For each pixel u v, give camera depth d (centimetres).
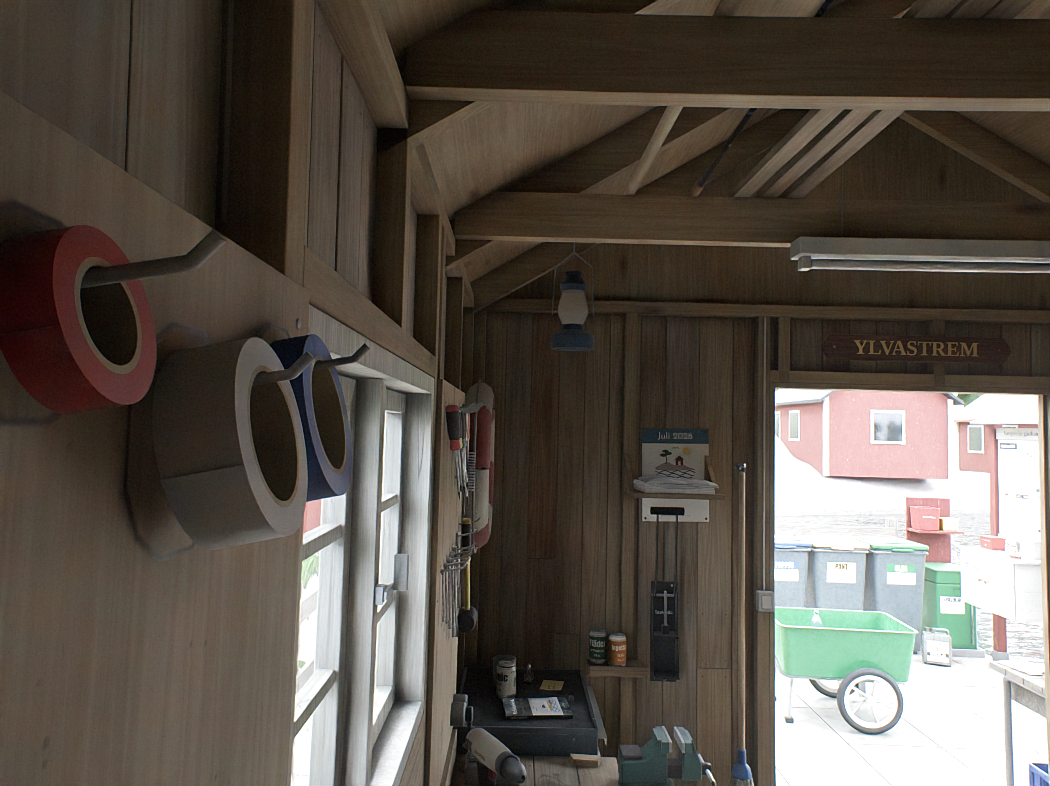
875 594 661.7
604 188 262.9
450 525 194.6
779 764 432.4
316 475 48.0
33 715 27.3
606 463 296.6
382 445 113.0
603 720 292.3
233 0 59.4
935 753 456.4
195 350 36.4
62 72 38.3
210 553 42.1
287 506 38.1
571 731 229.6
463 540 222.2
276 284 52.0
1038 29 114.9
